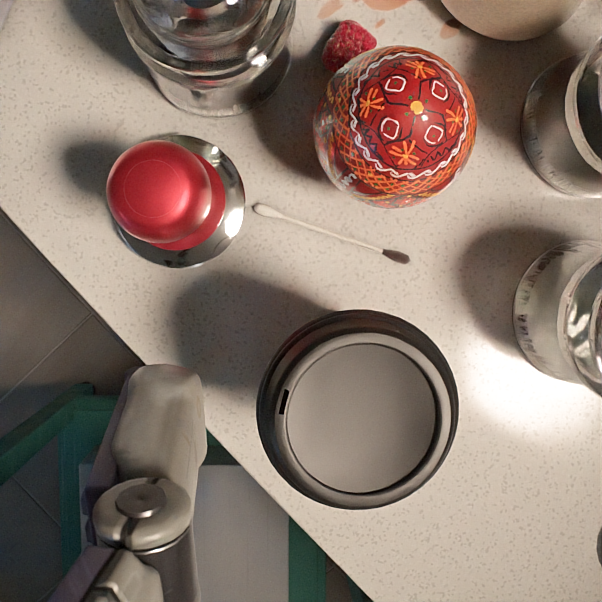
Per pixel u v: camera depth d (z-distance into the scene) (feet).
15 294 4.057
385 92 0.776
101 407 3.632
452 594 1.111
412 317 1.094
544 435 1.100
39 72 1.080
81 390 3.816
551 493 1.104
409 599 1.112
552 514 1.105
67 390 3.814
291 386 0.737
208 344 1.096
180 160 0.808
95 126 1.083
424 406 0.753
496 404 1.099
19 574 4.123
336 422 0.750
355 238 1.089
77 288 1.094
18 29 1.078
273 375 0.769
